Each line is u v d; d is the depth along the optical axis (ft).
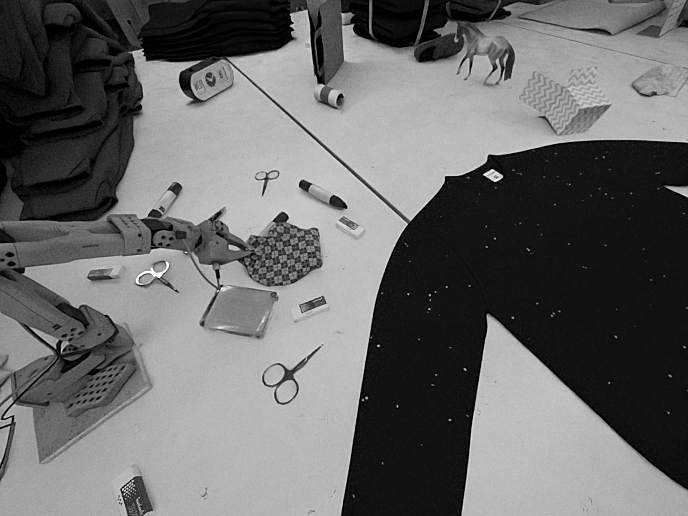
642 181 1.925
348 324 1.457
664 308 1.375
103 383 1.258
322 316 1.493
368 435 1.132
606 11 4.193
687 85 2.744
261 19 3.803
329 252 1.754
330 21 2.969
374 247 1.756
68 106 2.308
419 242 1.718
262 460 1.128
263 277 1.636
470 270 1.575
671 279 1.466
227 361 1.379
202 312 1.552
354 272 1.651
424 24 3.643
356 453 1.103
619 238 1.646
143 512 1.021
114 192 2.187
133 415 1.257
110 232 1.076
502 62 2.846
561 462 1.067
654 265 1.523
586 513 0.979
